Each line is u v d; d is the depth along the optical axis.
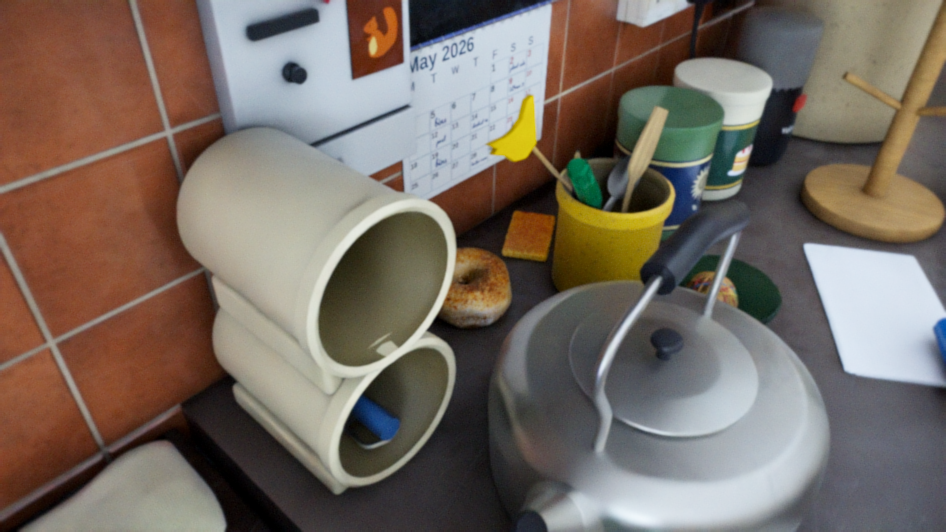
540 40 0.699
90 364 0.468
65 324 0.442
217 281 0.470
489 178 0.736
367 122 0.540
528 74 0.708
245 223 0.394
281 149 0.426
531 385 0.432
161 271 0.479
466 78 0.637
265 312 0.409
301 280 0.358
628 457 0.389
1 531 0.471
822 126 0.916
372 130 0.539
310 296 0.354
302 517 0.465
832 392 0.565
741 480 0.379
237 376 0.497
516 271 0.689
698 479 0.378
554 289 0.667
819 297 0.664
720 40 1.048
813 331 0.625
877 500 0.484
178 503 0.449
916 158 0.898
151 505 0.445
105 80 0.398
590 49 0.779
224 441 0.515
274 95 0.462
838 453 0.516
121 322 0.473
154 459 0.478
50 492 0.487
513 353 0.461
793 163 0.881
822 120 0.912
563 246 0.626
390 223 0.453
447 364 0.490
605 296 0.503
